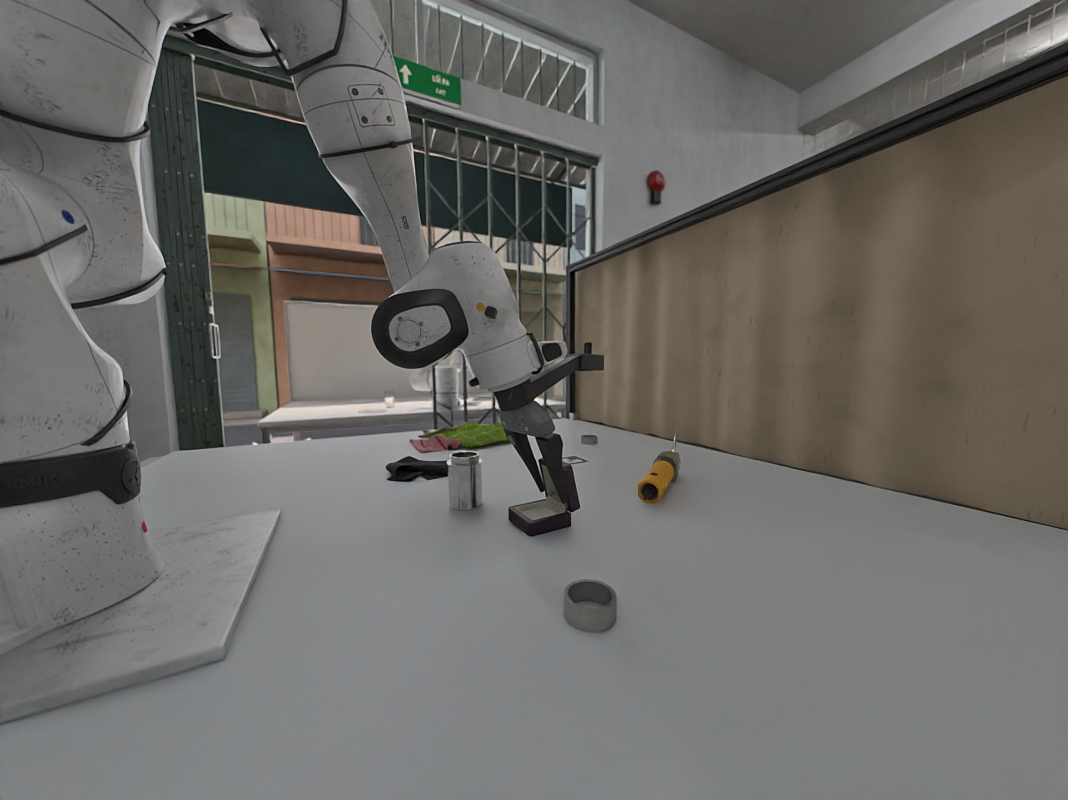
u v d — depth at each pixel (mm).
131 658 280
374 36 383
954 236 600
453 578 404
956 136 592
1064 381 508
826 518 552
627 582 394
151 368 1592
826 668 281
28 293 293
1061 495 514
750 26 2683
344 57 366
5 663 276
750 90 3074
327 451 1009
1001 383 561
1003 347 558
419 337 430
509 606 356
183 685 270
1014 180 545
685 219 1007
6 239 277
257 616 345
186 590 364
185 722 242
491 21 2201
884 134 638
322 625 332
